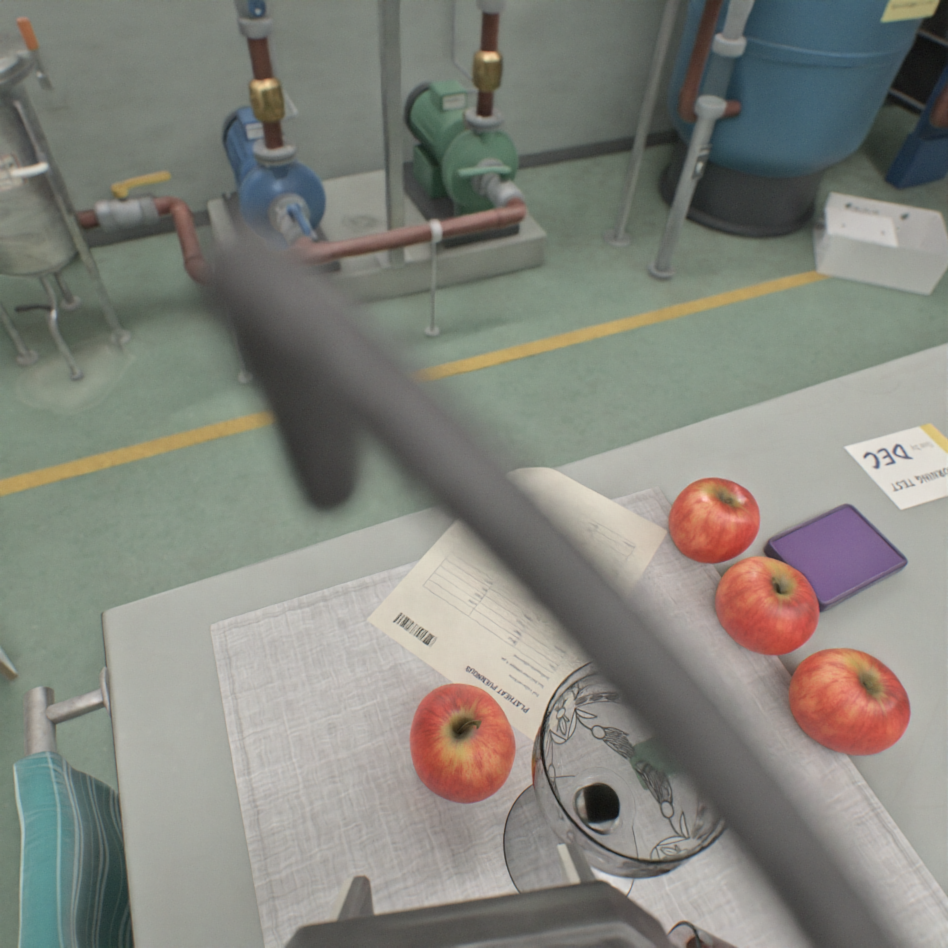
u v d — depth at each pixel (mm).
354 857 412
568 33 2450
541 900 194
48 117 2013
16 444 1755
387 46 1631
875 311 2245
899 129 3163
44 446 1754
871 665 443
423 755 403
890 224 2413
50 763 446
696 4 2191
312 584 532
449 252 2164
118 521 1613
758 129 2189
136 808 426
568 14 2400
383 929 191
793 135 2173
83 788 486
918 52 2568
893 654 510
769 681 492
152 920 389
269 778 439
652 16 2527
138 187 2253
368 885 253
